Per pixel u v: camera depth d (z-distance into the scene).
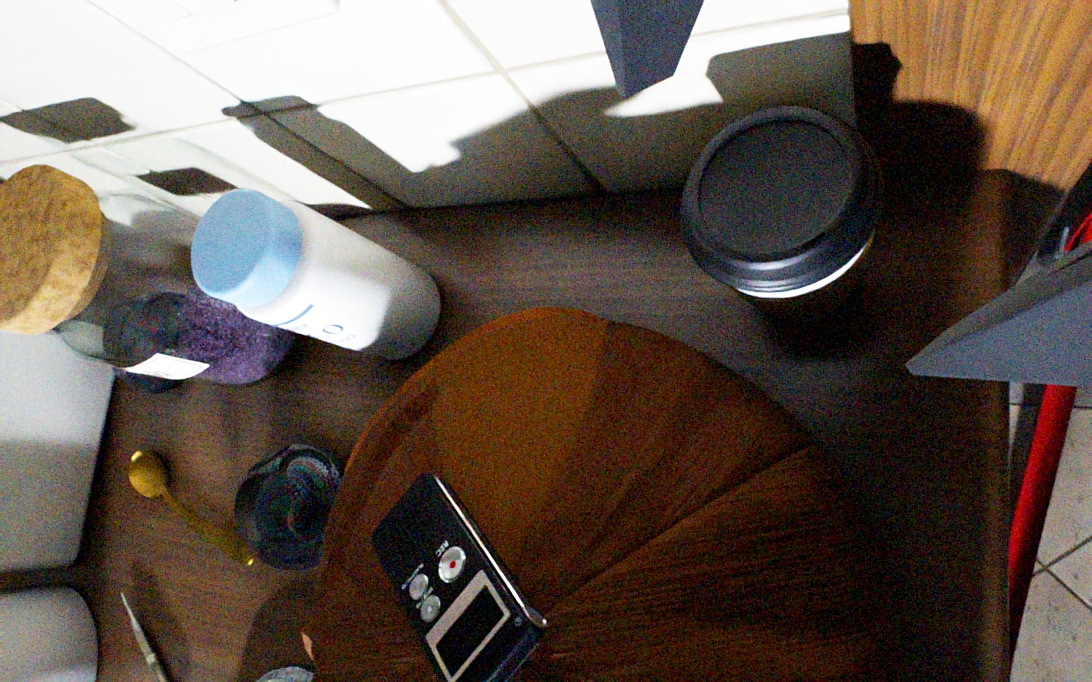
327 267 0.327
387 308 0.370
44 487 0.487
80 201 0.337
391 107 0.320
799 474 0.249
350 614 0.321
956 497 0.282
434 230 0.429
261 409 0.465
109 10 0.269
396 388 0.419
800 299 0.254
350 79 0.300
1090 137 0.268
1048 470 0.767
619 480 0.264
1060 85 0.239
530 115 0.313
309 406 0.447
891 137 0.284
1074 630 0.892
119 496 0.512
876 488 0.296
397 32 0.263
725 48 0.250
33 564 0.484
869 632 0.231
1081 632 0.889
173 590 0.470
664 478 0.257
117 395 0.536
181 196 0.475
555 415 0.296
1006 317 0.064
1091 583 0.893
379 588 0.310
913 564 0.285
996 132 0.271
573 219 0.386
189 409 0.496
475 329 0.380
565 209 0.390
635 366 0.295
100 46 0.296
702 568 0.238
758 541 0.238
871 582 0.238
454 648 0.248
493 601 0.247
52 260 0.324
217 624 0.446
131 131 0.378
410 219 0.439
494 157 0.358
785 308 0.271
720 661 0.228
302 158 0.389
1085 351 0.059
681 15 0.096
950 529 0.281
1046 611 0.906
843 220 0.218
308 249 0.322
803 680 0.220
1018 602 0.758
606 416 0.285
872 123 0.275
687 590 0.239
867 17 0.216
